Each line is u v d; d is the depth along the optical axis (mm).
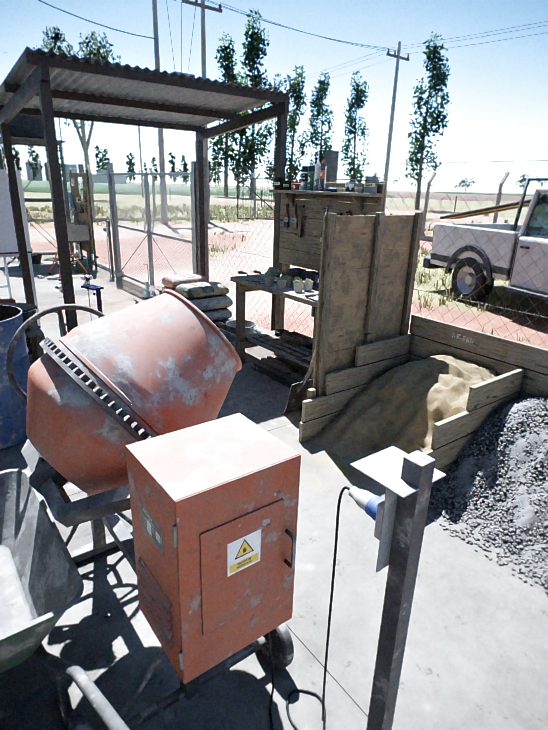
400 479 1073
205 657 1137
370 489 2869
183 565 1010
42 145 10461
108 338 1457
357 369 3496
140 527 1170
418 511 1070
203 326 1572
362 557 2338
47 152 3498
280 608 1257
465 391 3177
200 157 5867
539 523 2448
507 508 2555
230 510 1045
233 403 3943
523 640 1932
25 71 3686
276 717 1624
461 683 1755
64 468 1436
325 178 4048
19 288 7827
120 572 2205
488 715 1651
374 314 3481
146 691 1694
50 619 1341
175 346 1499
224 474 1044
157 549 1095
